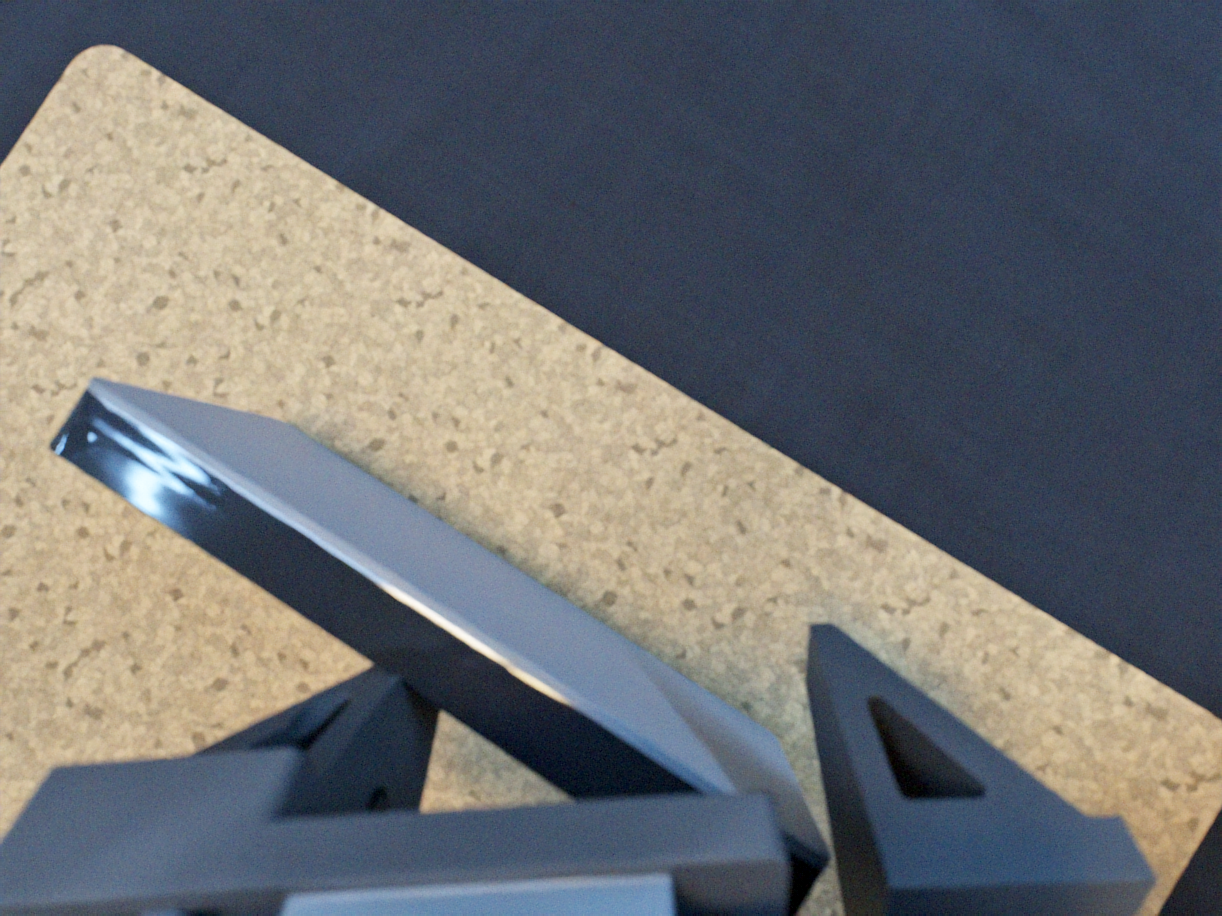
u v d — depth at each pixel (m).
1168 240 0.190
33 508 0.204
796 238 0.198
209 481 0.129
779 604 0.186
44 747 0.198
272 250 0.205
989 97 0.197
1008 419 0.189
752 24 0.204
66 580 0.202
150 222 0.209
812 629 0.130
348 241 0.204
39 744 0.199
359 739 0.105
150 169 0.210
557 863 0.075
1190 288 0.188
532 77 0.208
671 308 0.199
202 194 0.208
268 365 0.202
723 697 0.185
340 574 0.126
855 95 0.200
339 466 0.184
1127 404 0.187
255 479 0.131
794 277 0.197
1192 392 0.186
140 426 0.131
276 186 0.207
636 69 0.205
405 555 0.140
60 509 0.204
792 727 0.183
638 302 0.200
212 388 0.203
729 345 0.197
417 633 0.124
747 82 0.202
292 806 0.086
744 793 0.079
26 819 0.085
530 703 0.122
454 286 0.200
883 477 0.191
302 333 0.202
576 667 0.135
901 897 0.094
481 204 0.206
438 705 0.123
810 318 0.196
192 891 0.076
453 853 0.077
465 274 0.200
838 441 0.192
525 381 0.196
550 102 0.206
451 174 0.207
